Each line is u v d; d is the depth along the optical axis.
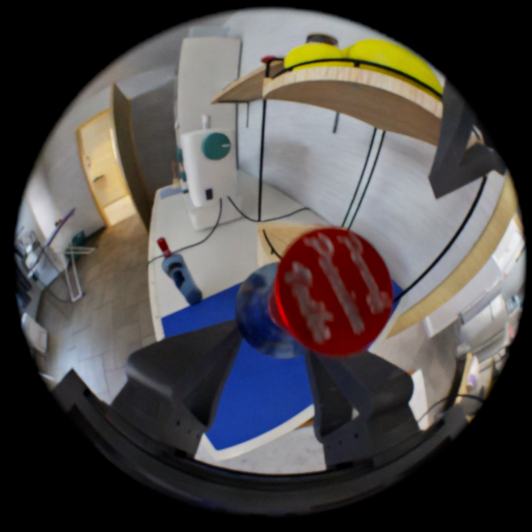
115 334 0.728
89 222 1.343
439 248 0.217
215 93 0.490
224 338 0.058
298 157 0.511
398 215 0.299
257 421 0.146
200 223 0.407
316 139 0.401
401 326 0.361
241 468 0.111
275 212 0.533
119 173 2.127
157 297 0.273
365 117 0.112
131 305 0.935
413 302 0.320
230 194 0.398
